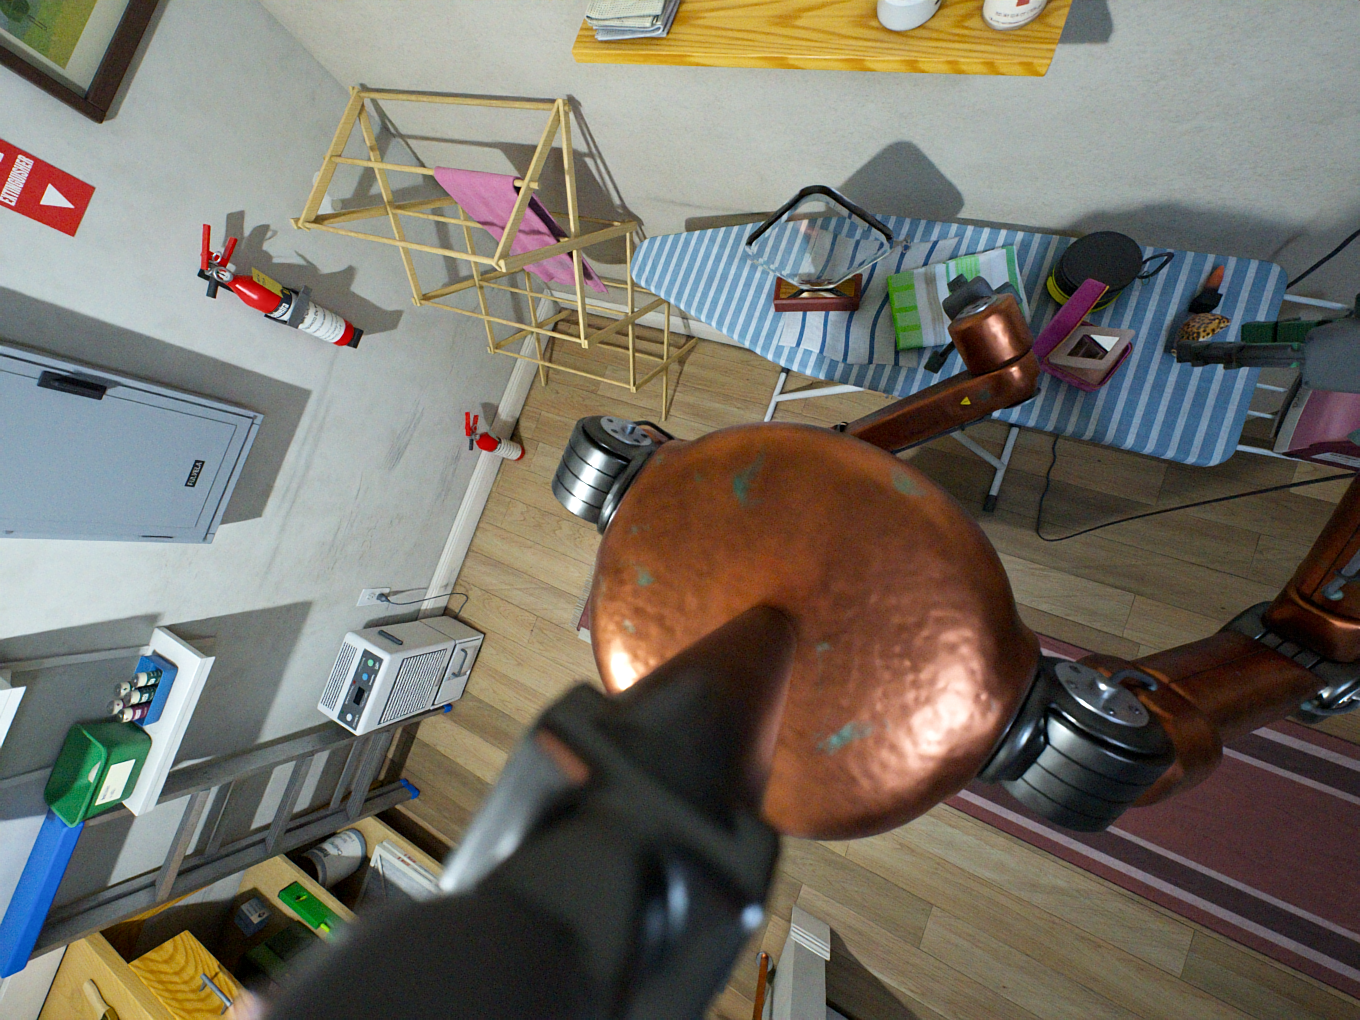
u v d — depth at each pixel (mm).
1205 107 620
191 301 1063
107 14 842
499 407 2048
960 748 315
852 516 351
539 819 77
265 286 1103
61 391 867
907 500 346
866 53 569
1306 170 650
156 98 926
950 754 315
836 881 1553
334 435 1447
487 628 2049
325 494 1480
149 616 1175
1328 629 430
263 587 1400
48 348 904
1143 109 646
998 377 564
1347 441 637
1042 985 1373
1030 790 350
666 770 84
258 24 1021
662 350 2012
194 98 971
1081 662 420
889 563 339
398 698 1678
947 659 320
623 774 82
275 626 1469
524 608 2014
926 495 349
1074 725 330
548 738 85
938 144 797
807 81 769
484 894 52
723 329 1001
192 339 1085
